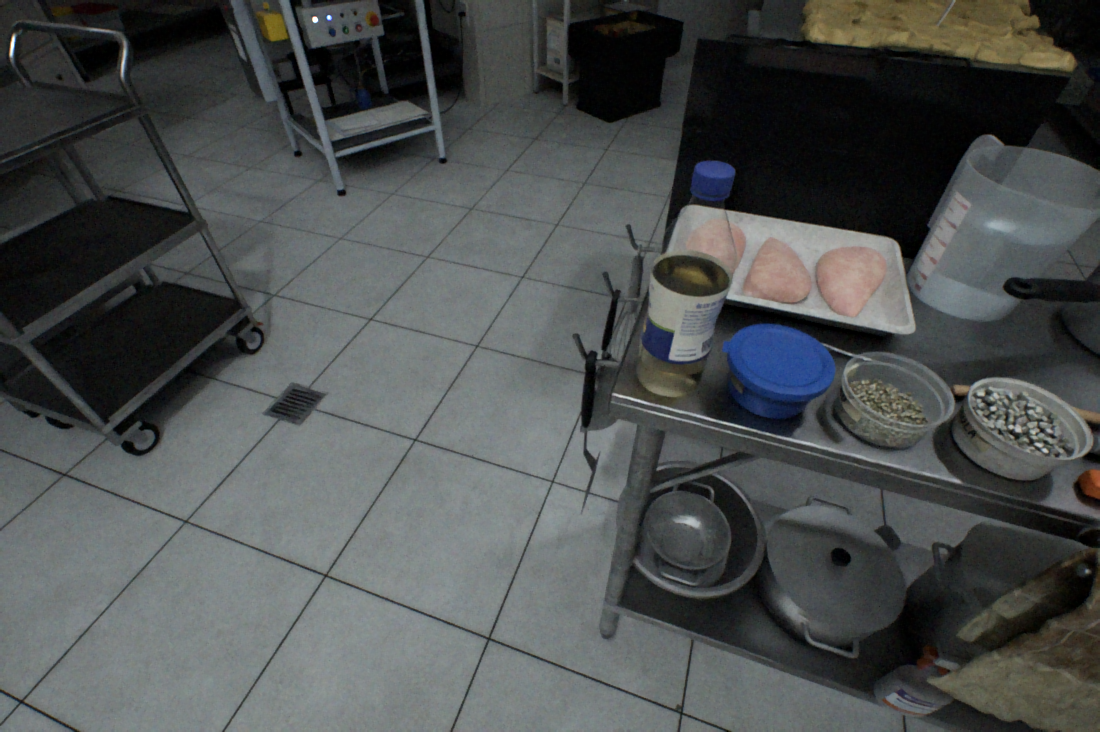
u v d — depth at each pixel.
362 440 1.630
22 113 1.262
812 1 2.003
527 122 3.401
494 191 2.752
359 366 1.853
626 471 1.555
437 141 2.888
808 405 0.580
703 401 0.583
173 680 1.169
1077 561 0.485
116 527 1.424
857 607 0.955
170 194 2.713
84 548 1.382
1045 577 0.520
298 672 1.181
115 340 1.647
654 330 0.537
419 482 1.526
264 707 1.134
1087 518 0.489
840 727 1.114
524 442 1.627
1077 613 0.471
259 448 1.607
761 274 0.693
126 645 1.219
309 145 3.139
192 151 3.073
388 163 2.976
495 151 3.093
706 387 0.598
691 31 4.026
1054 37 3.556
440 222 2.533
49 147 1.152
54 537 1.403
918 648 1.004
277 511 1.459
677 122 3.413
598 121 3.418
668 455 1.596
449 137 3.230
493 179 2.846
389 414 1.702
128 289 2.155
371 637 1.233
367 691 1.156
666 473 1.185
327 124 2.794
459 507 1.470
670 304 0.497
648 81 3.421
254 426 1.666
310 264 2.284
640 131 3.308
